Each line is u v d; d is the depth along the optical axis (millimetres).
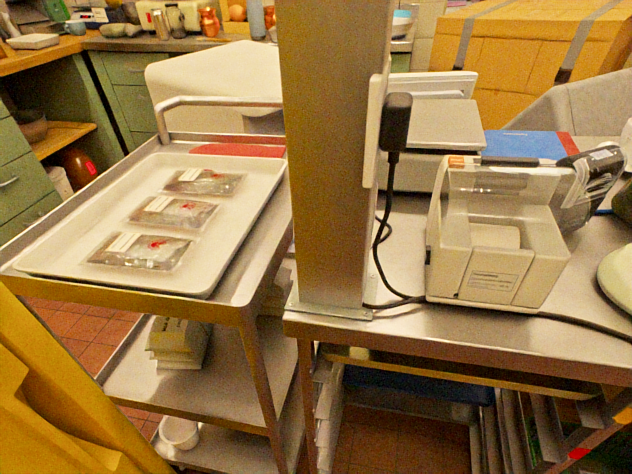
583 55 1573
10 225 1785
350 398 1141
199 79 1188
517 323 427
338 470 1188
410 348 435
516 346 403
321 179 336
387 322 437
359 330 433
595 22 1503
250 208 673
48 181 1944
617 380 396
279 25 258
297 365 828
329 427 806
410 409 1105
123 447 565
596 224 558
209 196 712
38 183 1893
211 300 507
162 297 482
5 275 528
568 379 568
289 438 1078
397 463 1195
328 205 354
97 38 2044
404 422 1294
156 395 802
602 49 1532
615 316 427
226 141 892
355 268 403
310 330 453
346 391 1159
